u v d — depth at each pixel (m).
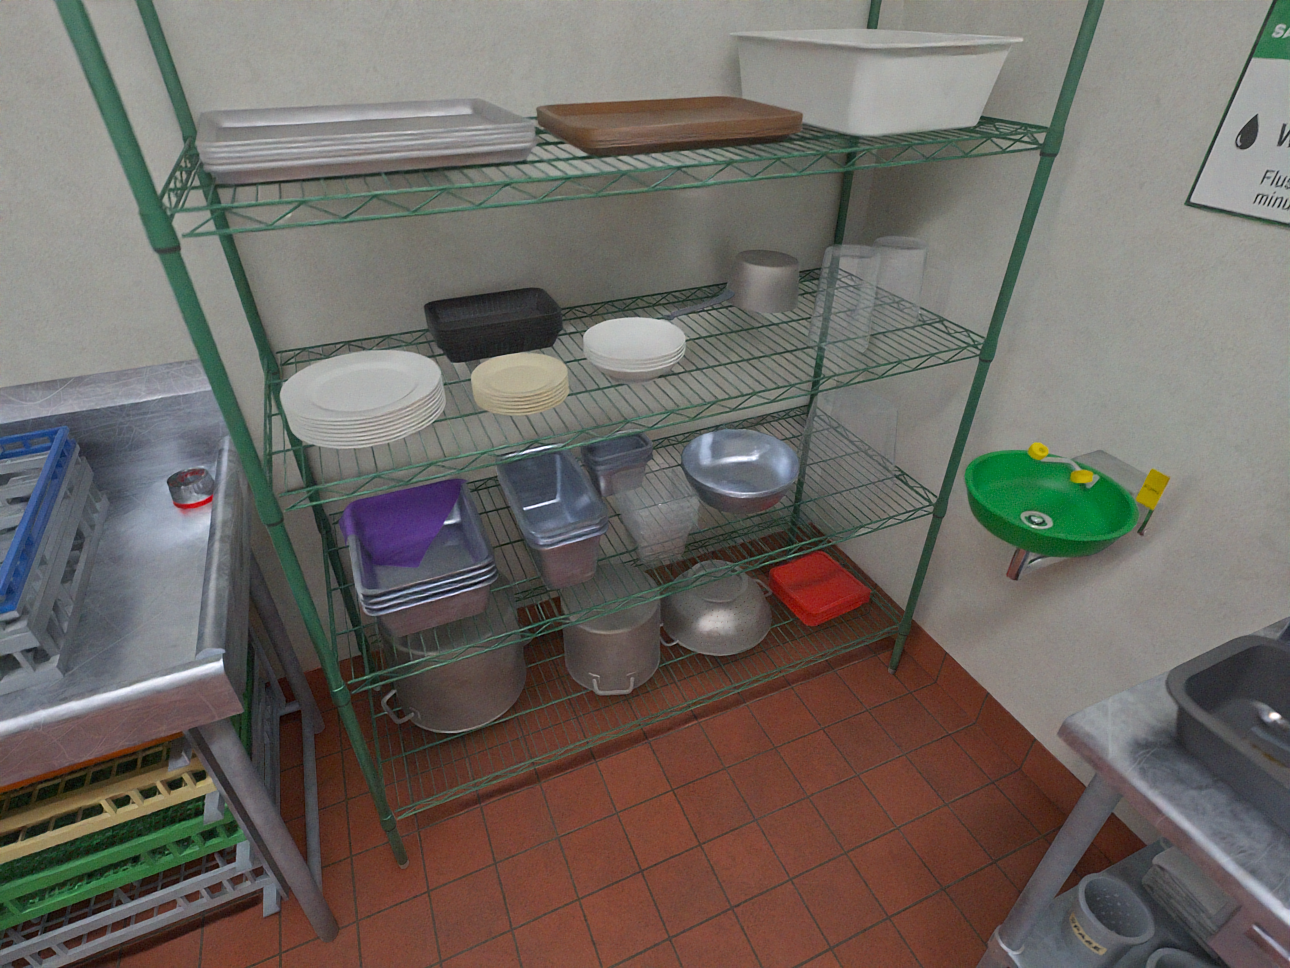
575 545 1.473
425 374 1.272
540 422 1.912
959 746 1.978
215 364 0.947
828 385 2.272
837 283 2.068
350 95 1.359
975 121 1.327
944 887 1.669
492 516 2.013
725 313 1.966
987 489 1.480
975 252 1.672
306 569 1.863
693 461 1.844
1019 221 1.549
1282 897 0.797
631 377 1.342
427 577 1.351
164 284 1.401
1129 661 1.552
